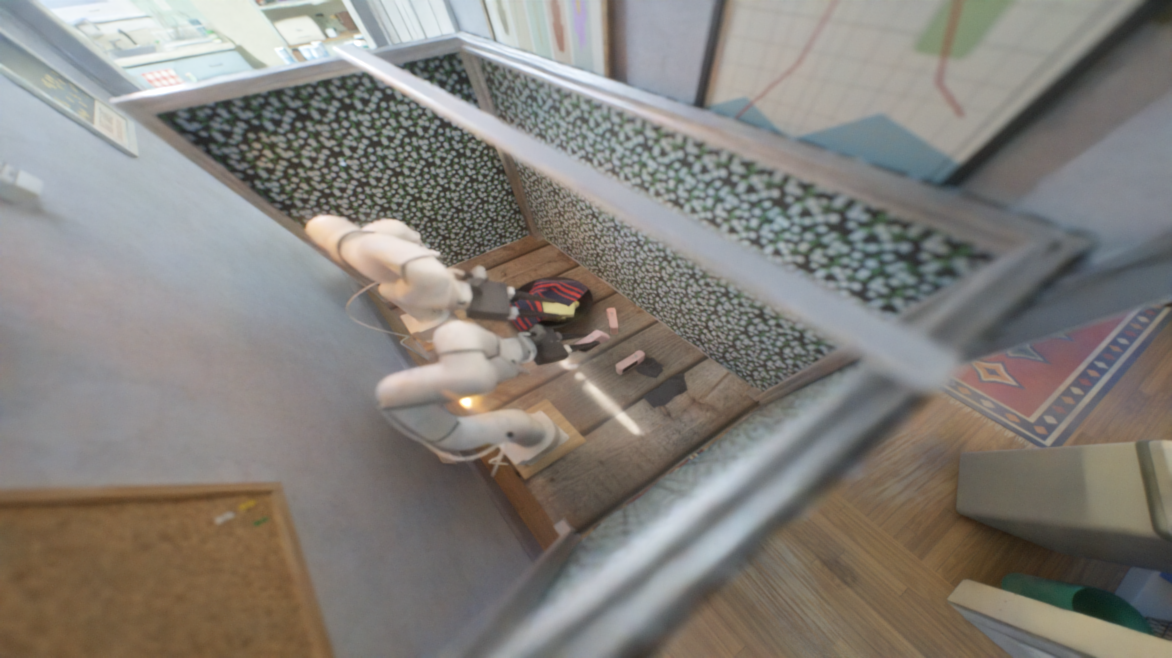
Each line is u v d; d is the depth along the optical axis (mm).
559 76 592
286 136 739
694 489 408
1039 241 287
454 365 495
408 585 656
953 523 1354
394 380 491
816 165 383
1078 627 909
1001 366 1759
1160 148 305
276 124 716
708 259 269
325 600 503
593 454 854
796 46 442
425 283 571
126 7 2831
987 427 1578
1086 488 1030
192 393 583
